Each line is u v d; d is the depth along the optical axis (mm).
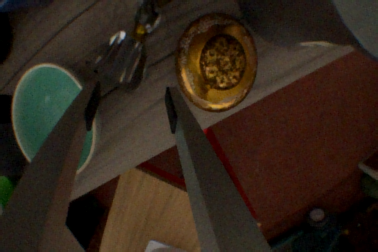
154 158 1244
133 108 273
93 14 230
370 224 1239
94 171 298
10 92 247
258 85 276
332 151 1333
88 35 238
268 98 1177
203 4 238
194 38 207
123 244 412
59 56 241
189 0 235
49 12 221
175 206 389
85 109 79
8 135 198
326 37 143
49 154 54
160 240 414
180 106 98
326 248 1183
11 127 198
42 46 235
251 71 223
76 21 230
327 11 95
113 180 1272
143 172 362
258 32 240
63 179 52
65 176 54
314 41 168
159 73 262
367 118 1274
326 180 1410
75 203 1310
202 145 77
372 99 1227
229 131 1225
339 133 1291
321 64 271
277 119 1223
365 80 1176
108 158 293
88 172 298
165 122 283
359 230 1271
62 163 53
